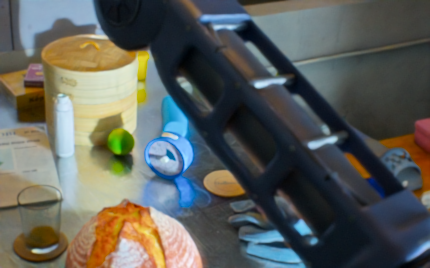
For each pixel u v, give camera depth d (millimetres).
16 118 1625
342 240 602
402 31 2676
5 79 1704
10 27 1914
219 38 705
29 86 1672
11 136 1543
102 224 1135
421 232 589
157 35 717
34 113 1651
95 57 1512
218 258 1241
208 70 695
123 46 750
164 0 702
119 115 1537
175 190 1414
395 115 2879
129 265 1072
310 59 2495
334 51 2548
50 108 1538
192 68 707
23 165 1447
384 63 2707
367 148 673
